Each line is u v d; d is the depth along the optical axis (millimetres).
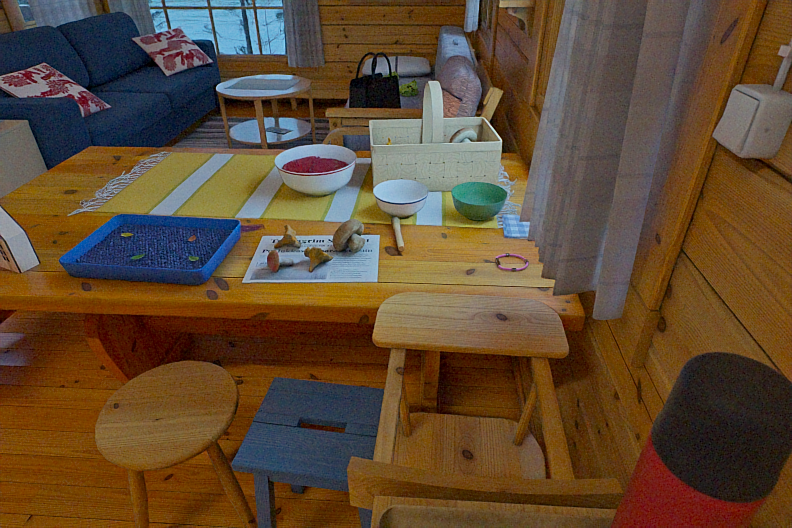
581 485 544
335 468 1028
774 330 505
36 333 2088
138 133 3443
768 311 515
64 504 1445
